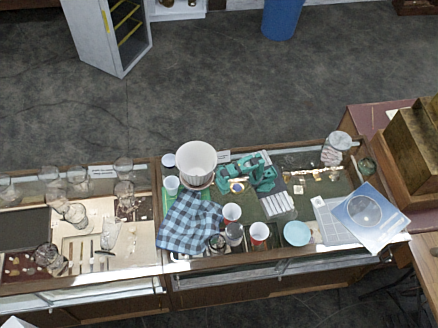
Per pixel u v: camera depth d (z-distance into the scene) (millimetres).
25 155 2982
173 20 3856
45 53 3565
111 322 2371
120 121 3179
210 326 2375
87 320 2270
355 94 3407
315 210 1797
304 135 3157
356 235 1733
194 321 2388
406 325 2410
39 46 3611
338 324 2402
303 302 2465
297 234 1731
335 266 1972
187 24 3831
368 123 2306
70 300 1849
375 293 2369
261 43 3717
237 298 2276
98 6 2813
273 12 3478
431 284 1786
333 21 3917
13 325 1495
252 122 3212
